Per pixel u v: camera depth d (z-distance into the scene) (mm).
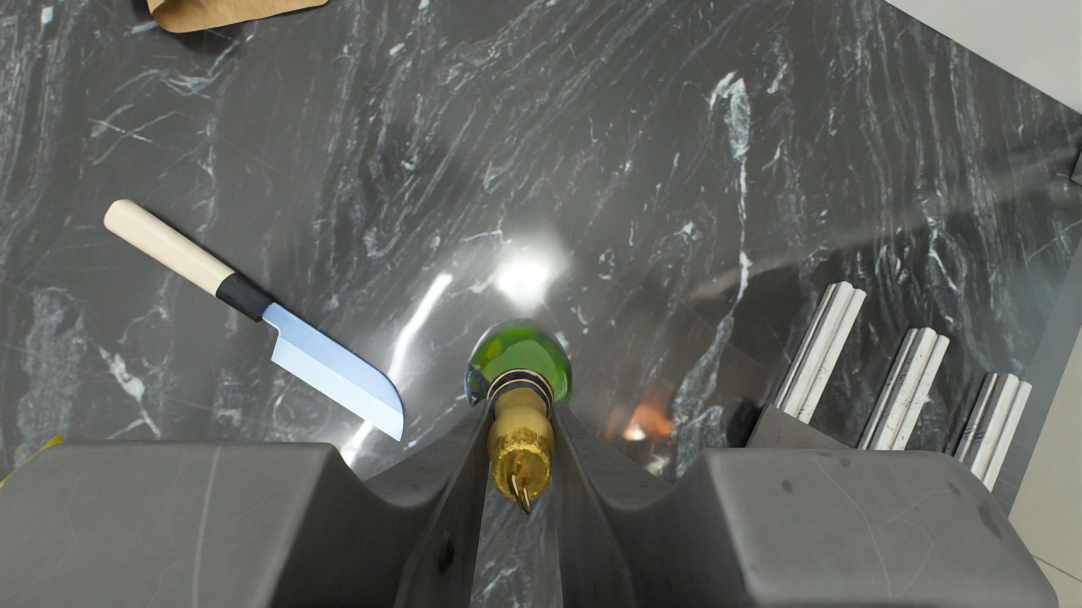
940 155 431
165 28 378
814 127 423
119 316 361
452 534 85
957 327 416
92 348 358
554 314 388
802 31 431
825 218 416
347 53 395
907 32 440
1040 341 421
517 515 371
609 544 65
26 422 349
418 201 388
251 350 367
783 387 393
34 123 370
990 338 417
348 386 365
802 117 423
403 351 376
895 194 423
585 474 88
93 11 382
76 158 370
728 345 397
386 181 388
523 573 367
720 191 410
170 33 385
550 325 387
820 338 383
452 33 404
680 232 404
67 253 363
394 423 368
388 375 373
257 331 368
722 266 404
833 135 424
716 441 389
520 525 370
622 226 400
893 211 421
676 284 399
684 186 408
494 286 386
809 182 418
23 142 368
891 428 381
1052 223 433
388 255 382
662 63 417
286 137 385
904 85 435
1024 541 1136
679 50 420
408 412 371
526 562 368
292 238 377
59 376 354
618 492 76
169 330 363
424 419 372
